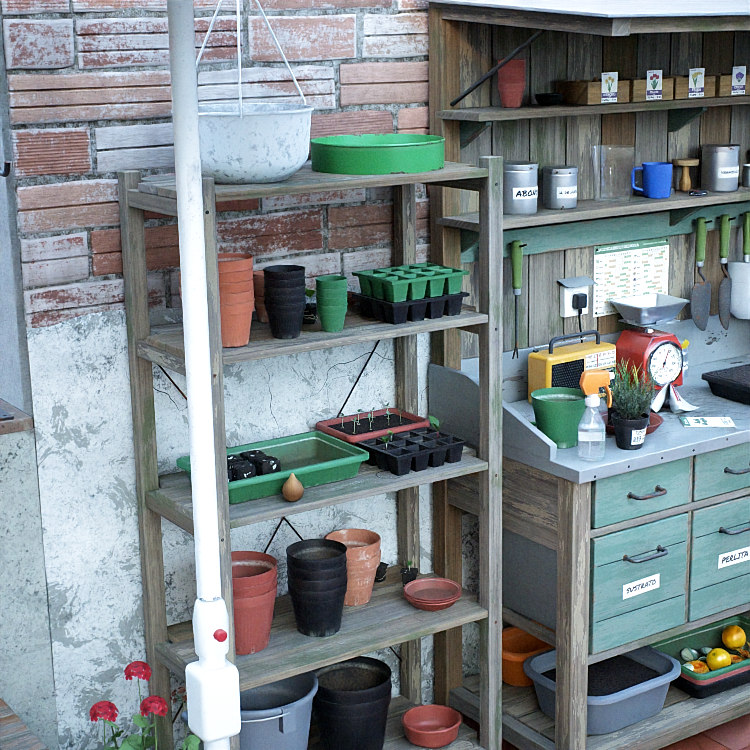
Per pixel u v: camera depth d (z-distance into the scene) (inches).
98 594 129.22
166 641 131.38
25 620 125.89
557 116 137.77
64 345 122.96
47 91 118.14
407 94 138.03
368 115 136.07
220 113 113.55
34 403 122.39
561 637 133.65
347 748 135.66
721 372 151.81
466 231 140.35
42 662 127.54
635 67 151.47
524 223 137.90
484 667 137.19
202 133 114.85
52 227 120.55
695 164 154.66
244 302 116.32
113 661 131.36
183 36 73.23
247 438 134.89
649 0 139.82
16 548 124.15
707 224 160.83
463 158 141.09
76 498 126.25
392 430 134.68
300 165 118.65
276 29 128.76
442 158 126.07
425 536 149.47
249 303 116.74
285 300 118.58
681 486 137.22
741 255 166.05
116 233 123.81
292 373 136.31
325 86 132.72
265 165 115.51
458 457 131.84
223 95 127.11
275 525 138.52
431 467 130.46
